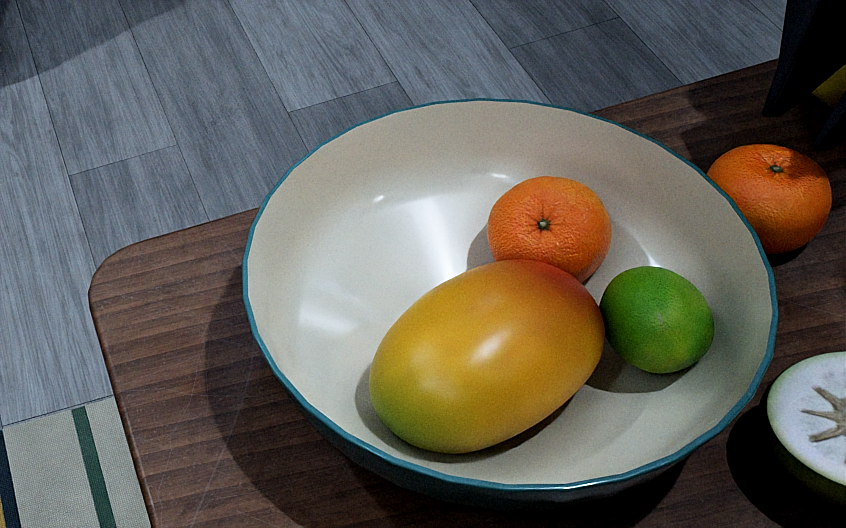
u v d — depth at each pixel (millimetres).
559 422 566
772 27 1749
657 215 596
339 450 547
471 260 642
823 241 619
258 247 606
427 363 537
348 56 1904
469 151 650
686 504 539
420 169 658
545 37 1837
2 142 1939
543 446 555
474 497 499
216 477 600
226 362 647
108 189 1812
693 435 511
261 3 2045
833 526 519
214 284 686
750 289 533
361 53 1902
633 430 541
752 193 593
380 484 578
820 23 572
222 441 613
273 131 1822
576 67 1779
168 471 608
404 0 1970
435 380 533
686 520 534
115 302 693
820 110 679
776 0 1786
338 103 1834
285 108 1852
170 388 643
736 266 546
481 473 544
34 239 1773
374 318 631
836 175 646
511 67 1808
